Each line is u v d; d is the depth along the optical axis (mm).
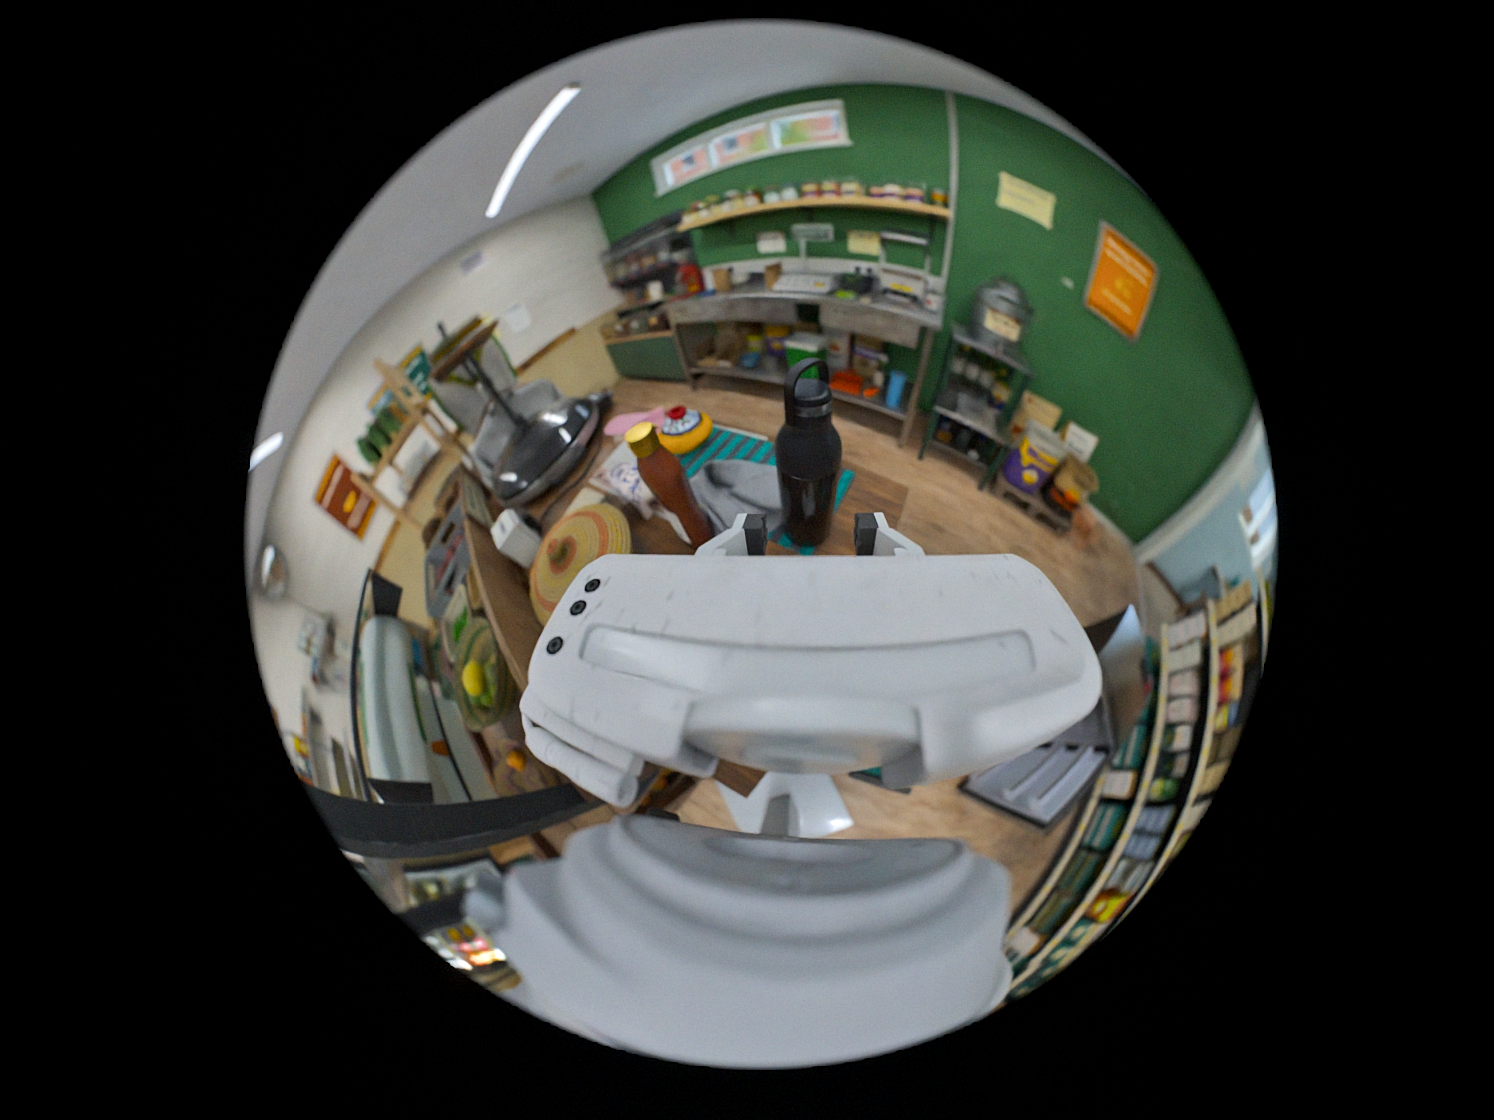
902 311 859
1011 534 1178
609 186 715
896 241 792
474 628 359
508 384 858
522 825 78
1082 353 528
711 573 93
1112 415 572
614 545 350
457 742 149
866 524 124
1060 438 925
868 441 1627
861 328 1046
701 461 521
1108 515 958
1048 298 475
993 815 504
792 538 392
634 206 959
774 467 469
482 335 381
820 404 210
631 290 1912
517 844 187
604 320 2014
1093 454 855
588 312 1798
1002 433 1024
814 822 702
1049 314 542
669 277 1664
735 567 95
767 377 1722
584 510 391
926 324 827
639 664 68
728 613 78
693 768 61
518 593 421
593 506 396
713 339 1954
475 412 747
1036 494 1138
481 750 260
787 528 381
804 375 1621
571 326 1746
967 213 394
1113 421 586
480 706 300
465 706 274
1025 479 1083
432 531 507
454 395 595
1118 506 836
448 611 395
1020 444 1024
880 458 1546
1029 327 705
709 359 1919
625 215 1050
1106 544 952
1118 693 238
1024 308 532
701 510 374
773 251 1201
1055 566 1018
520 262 849
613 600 87
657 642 74
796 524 353
